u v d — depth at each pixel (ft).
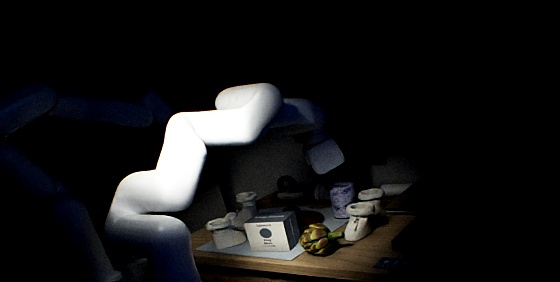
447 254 3.517
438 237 3.857
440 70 3.394
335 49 4.429
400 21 4.502
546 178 3.535
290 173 6.171
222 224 4.377
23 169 3.778
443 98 3.655
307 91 5.418
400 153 5.201
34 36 11.967
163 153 2.831
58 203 3.965
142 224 2.697
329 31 4.919
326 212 5.061
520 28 2.889
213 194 7.176
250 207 4.745
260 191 6.623
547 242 3.171
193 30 5.821
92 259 4.244
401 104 4.912
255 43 5.455
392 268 3.453
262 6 5.173
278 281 4.227
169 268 2.748
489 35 3.000
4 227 17.006
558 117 3.497
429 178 4.143
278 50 4.644
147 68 6.558
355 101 5.167
